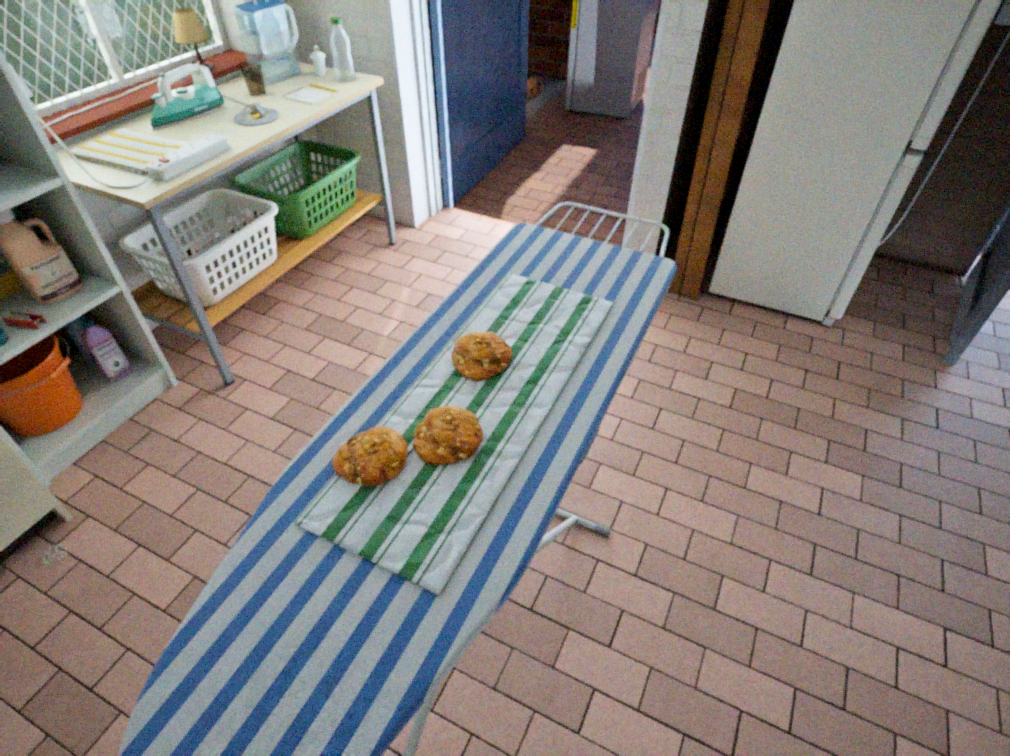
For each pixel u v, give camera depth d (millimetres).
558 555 1722
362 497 816
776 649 1532
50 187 1628
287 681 648
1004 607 1612
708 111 2121
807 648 1534
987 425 2080
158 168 1731
